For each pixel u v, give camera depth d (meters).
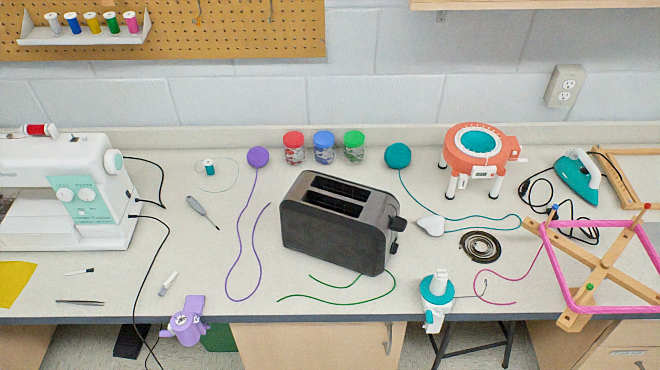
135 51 1.268
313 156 1.484
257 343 1.274
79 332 1.887
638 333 1.237
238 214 1.326
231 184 1.406
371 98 1.420
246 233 1.280
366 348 1.298
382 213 1.092
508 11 1.223
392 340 1.263
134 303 1.140
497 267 1.196
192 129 1.457
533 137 1.482
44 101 1.425
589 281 0.994
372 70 1.349
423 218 1.262
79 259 1.229
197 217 1.321
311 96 1.414
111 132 1.463
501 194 1.365
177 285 1.172
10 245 1.220
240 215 1.320
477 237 1.260
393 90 1.399
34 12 1.188
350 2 1.204
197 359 1.805
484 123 1.349
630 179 1.398
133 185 1.408
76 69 1.345
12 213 1.227
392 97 1.417
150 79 1.371
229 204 1.352
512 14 1.229
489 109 1.451
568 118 1.477
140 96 1.412
